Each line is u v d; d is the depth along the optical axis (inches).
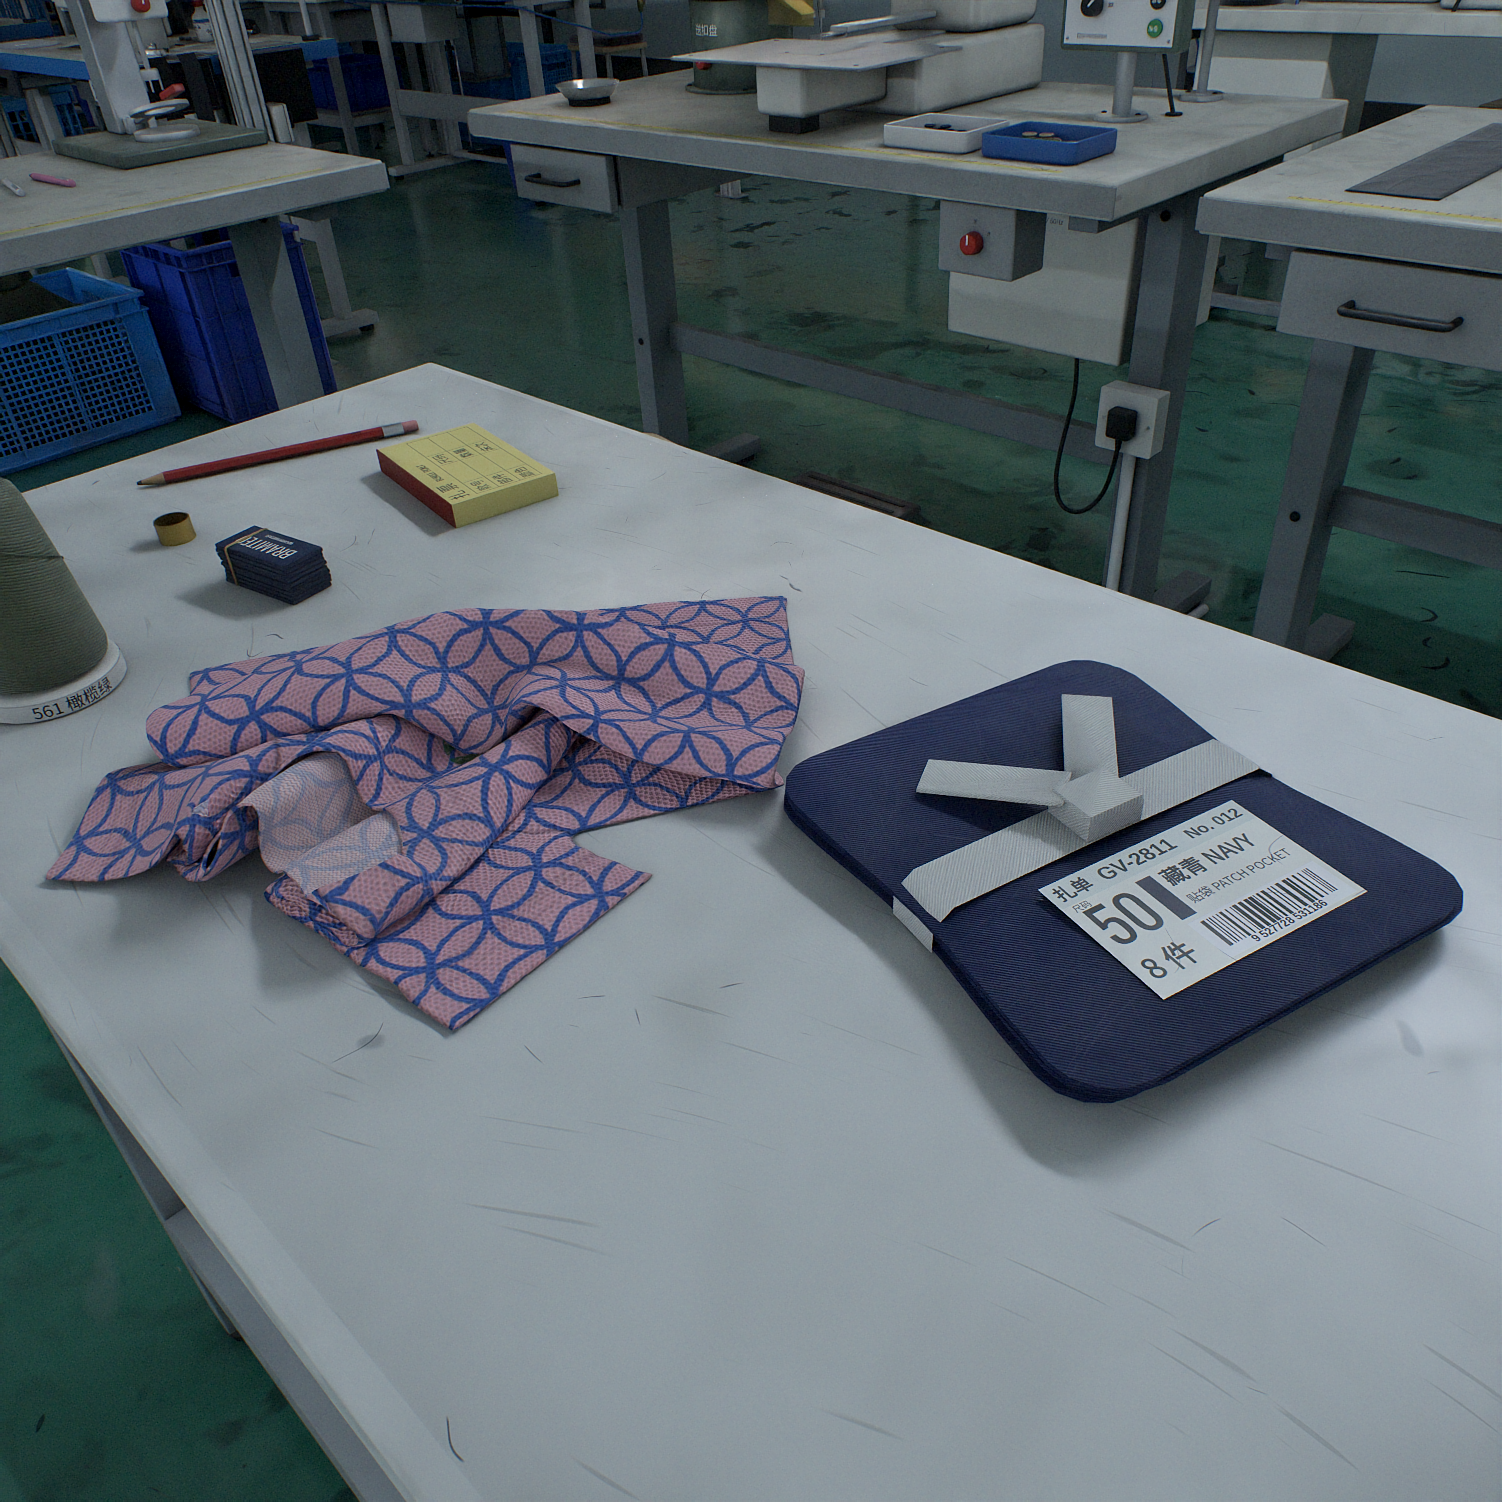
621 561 25.10
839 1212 12.66
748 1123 13.62
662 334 93.17
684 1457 10.77
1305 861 15.45
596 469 29.13
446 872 16.70
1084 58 226.40
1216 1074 13.82
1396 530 61.89
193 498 29.01
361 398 34.20
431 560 25.61
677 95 79.22
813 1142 13.37
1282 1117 13.31
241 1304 35.89
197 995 15.69
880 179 59.33
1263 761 18.49
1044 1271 12.01
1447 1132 13.05
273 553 24.26
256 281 74.22
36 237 55.38
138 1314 44.26
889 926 16.04
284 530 27.24
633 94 80.68
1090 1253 12.14
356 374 130.99
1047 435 73.90
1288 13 100.43
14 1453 40.47
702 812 18.21
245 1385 41.92
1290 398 110.92
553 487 27.84
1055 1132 13.31
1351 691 19.87
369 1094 14.24
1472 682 72.47
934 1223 12.50
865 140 62.50
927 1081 13.96
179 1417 41.15
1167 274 62.08
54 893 17.49
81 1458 40.22
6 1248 46.76
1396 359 117.68
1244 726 19.24
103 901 17.29
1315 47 102.25
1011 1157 13.08
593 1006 15.17
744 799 18.41
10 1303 44.88
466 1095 14.15
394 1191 13.15
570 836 17.80
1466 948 15.18
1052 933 14.78
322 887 15.86
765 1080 14.10
